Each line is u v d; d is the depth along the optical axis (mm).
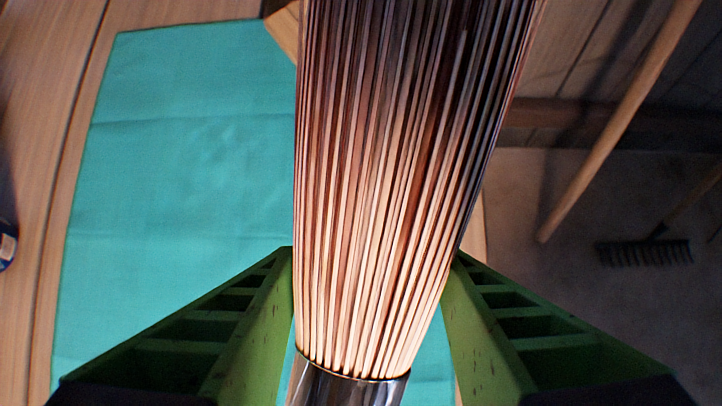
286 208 440
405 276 98
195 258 426
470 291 91
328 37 96
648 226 1302
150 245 430
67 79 506
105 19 535
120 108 485
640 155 1380
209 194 447
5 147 479
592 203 1332
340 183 97
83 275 424
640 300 1230
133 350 67
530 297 86
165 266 424
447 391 382
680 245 1265
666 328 1197
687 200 1036
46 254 433
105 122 480
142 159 462
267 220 436
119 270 424
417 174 94
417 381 386
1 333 405
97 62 512
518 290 90
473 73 93
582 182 973
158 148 465
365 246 96
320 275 103
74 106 496
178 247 429
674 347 1177
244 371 69
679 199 1327
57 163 469
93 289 419
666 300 1225
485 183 1362
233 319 79
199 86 489
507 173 1371
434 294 105
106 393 54
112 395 53
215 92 485
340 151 98
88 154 468
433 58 91
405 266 98
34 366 394
